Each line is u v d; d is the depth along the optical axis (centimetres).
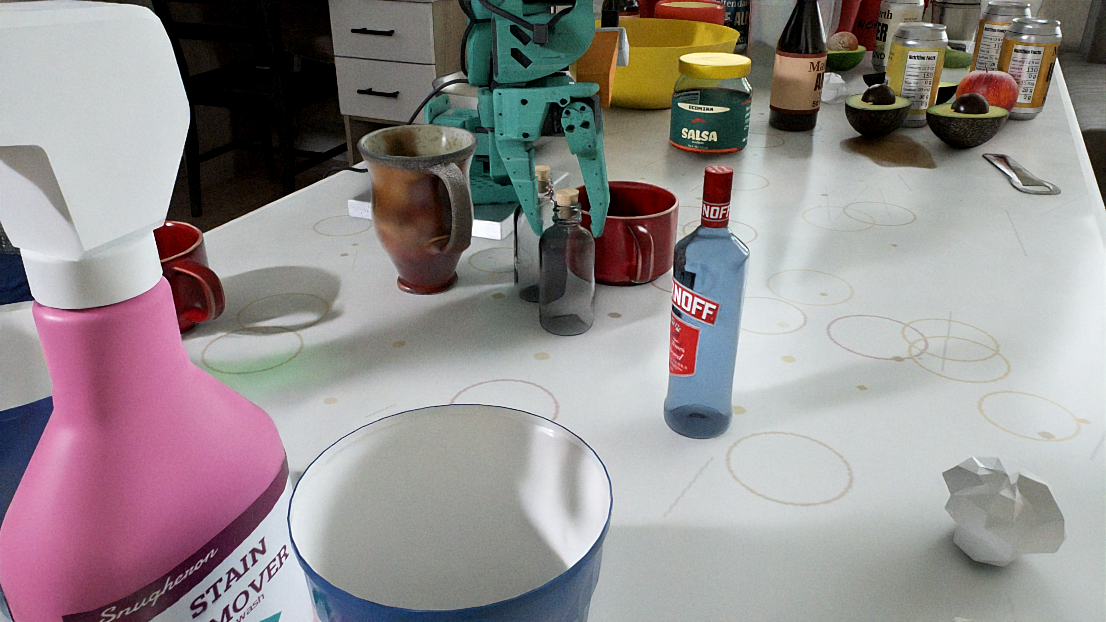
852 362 57.6
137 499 26.1
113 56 23.1
